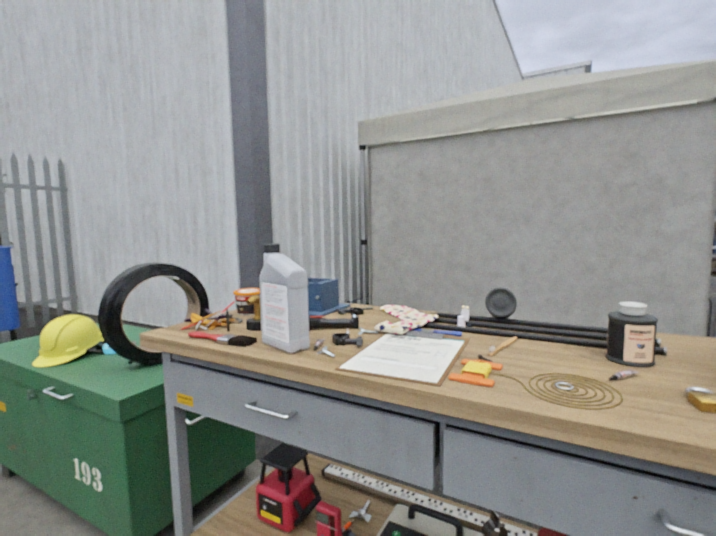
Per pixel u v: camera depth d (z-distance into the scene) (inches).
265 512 48.97
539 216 135.46
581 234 129.81
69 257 196.56
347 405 33.20
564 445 25.57
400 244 162.20
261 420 38.32
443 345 38.03
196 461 61.23
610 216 125.34
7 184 174.33
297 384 36.35
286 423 36.72
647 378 29.58
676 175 116.23
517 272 140.81
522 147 135.92
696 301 116.78
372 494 55.20
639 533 23.46
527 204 136.95
